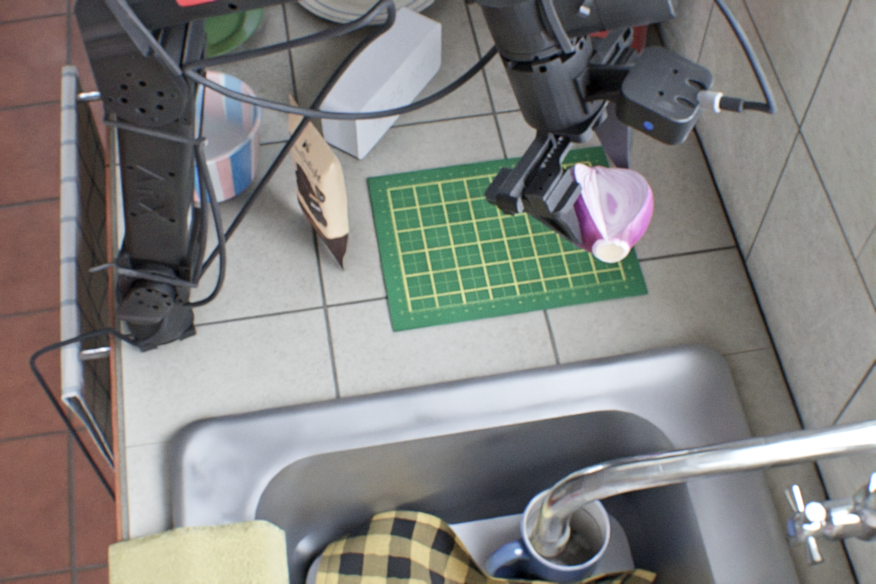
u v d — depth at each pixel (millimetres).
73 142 1220
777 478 996
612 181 841
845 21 831
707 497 982
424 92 1222
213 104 1154
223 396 1037
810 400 996
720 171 1142
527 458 1076
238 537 959
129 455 1006
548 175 740
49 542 1893
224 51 1229
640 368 1041
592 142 1188
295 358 1057
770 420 1025
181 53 718
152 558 946
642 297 1091
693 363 1043
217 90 725
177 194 862
